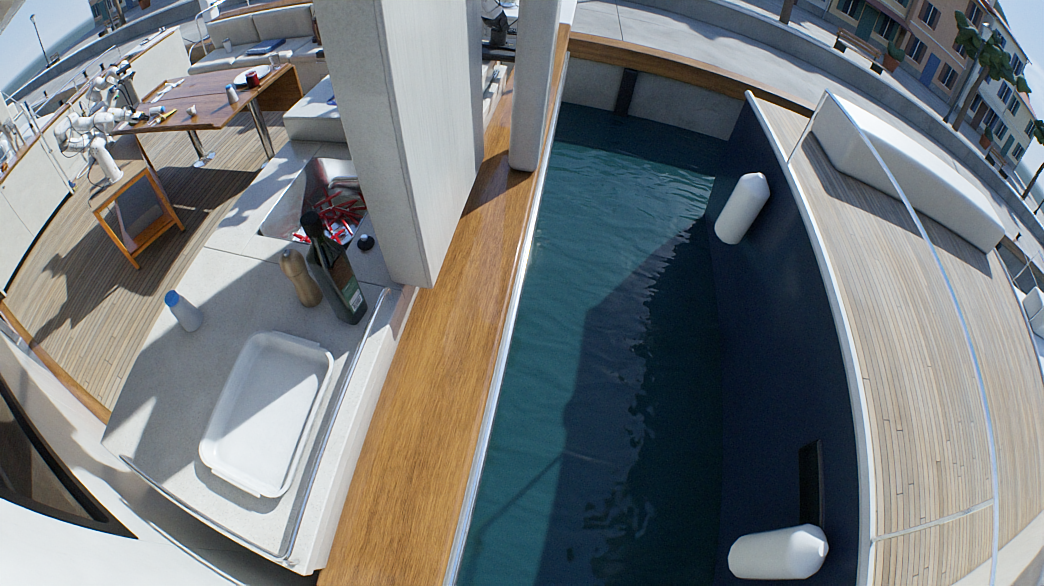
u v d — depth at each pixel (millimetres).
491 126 1417
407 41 466
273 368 716
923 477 893
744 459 1984
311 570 524
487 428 1277
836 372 1326
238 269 864
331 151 1146
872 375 1208
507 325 1516
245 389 683
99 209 1478
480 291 980
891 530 798
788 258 1928
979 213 1679
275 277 855
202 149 2511
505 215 1138
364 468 715
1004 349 1248
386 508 671
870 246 1695
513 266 1032
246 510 549
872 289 1498
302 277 740
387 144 545
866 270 1575
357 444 714
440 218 798
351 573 585
